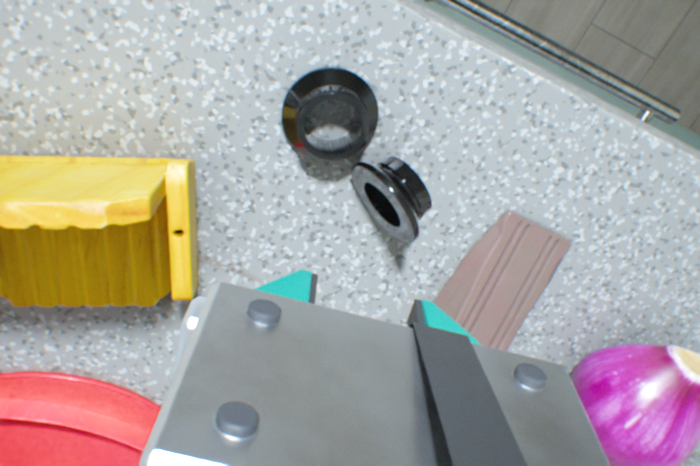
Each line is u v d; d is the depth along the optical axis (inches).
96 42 11.18
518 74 12.28
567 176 13.39
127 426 14.81
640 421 13.97
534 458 4.39
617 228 14.11
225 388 4.19
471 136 12.75
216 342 4.58
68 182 10.03
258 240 13.26
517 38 17.59
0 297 13.19
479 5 17.10
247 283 13.69
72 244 12.49
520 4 47.71
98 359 14.14
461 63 12.06
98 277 12.85
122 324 13.80
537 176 13.31
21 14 10.85
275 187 12.77
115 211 8.87
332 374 4.61
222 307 4.98
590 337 15.42
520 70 12.25
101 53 11.27
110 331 13.85
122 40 11.21
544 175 13.32
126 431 14.69
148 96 11.69
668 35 50.05
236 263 13.44
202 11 11.14
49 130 11.77
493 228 13.67
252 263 13.49
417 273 14.05
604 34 49.44
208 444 3.74
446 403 4.29
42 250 12.46
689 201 14.00
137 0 10.95
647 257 14.55
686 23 49.77
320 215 13.16
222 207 12.84
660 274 14.81
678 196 13.91
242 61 11.60
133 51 11.31
